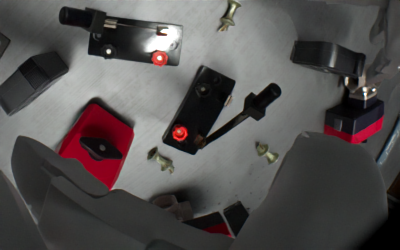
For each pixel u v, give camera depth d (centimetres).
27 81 19.9
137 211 5.1
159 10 28.1
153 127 26.2
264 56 26.8
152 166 25.4
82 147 18.6
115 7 28.4
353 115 19.9
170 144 24.8
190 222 17.9
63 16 17.4
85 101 26.9
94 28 18.6
